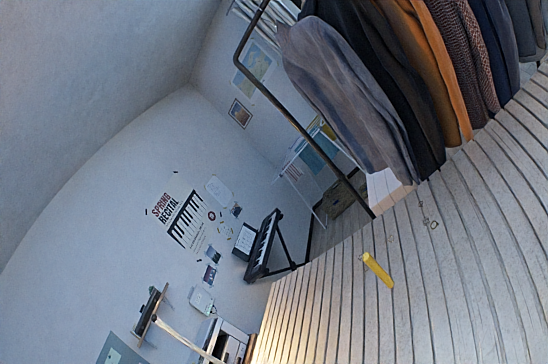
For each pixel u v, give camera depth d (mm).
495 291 214
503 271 218
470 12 290
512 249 208
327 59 533
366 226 670
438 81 450
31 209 629
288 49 675
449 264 338
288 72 849
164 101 2081
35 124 504
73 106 792
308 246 2676
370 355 396
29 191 580
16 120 348
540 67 186
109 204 1243
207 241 1771
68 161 939
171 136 1966
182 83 2350
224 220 2003
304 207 3028
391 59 449
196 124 2294
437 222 415
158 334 1136
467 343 221
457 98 415
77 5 455
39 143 582
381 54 459
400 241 519
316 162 2253
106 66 941
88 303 855
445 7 342
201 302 1441
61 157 843
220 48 2187
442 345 265
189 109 2315
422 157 627
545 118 174
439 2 355
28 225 617
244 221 2172
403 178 680
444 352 253
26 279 516
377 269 429
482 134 369
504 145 291
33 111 459
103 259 1060
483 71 369
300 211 2919
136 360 932
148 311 572
